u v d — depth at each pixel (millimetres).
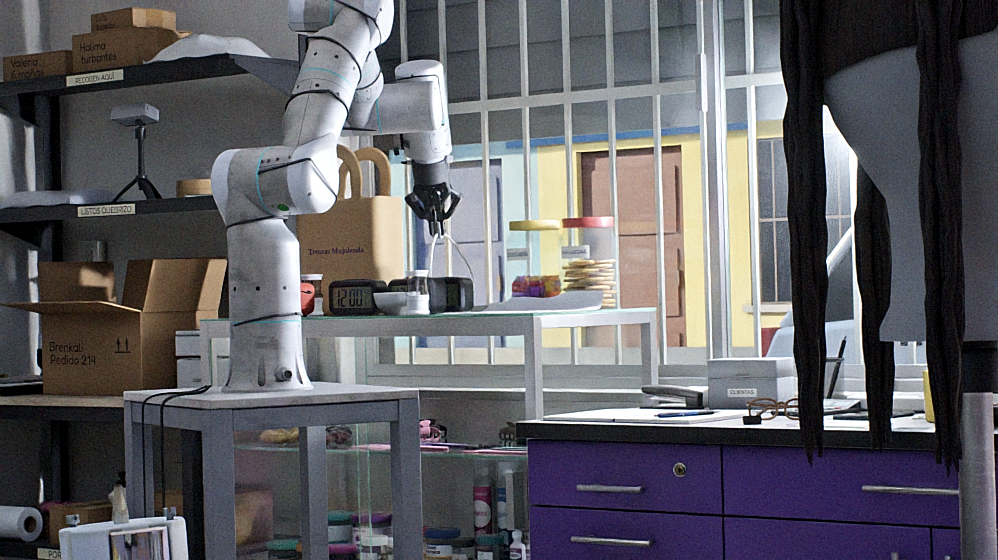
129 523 918
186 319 4783
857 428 3342
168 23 4904
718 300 4209
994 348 1258
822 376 1281
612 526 3630
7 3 5251
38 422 5300
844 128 1272
